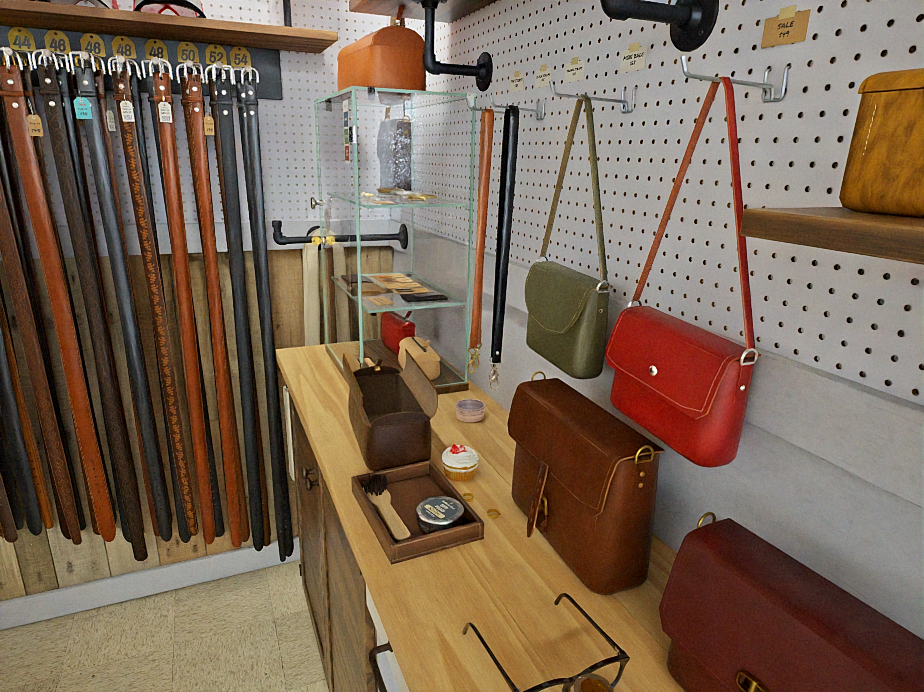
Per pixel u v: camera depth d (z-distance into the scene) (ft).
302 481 5.694
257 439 6.403
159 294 5.428
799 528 2.264
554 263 3.251
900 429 1.831
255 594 6.813
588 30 3.126
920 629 1.896
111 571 6.544
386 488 3.279
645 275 2.532
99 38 5.087
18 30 4.860
